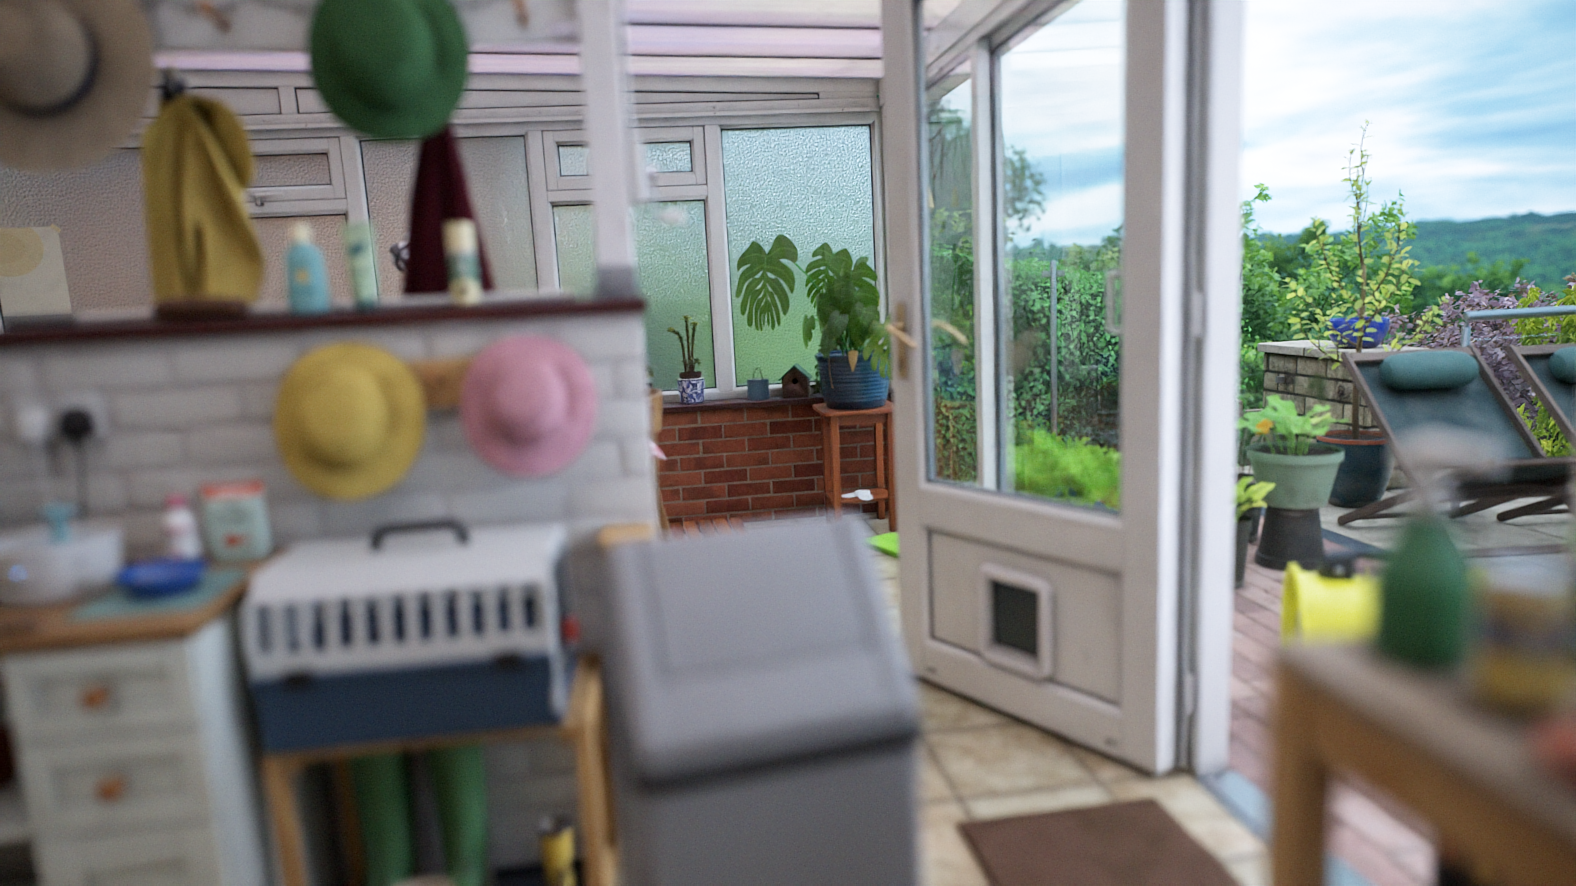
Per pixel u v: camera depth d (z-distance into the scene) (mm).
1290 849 919
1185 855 1924
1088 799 2174
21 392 1749
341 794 1900
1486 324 6689
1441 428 3951
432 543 1700
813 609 1219
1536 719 733
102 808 1446
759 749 1127
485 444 1767
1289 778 913
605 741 1951
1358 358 4137
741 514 4897
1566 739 695
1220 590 2169
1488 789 685
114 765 1446
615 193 1842
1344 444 4504
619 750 1285
